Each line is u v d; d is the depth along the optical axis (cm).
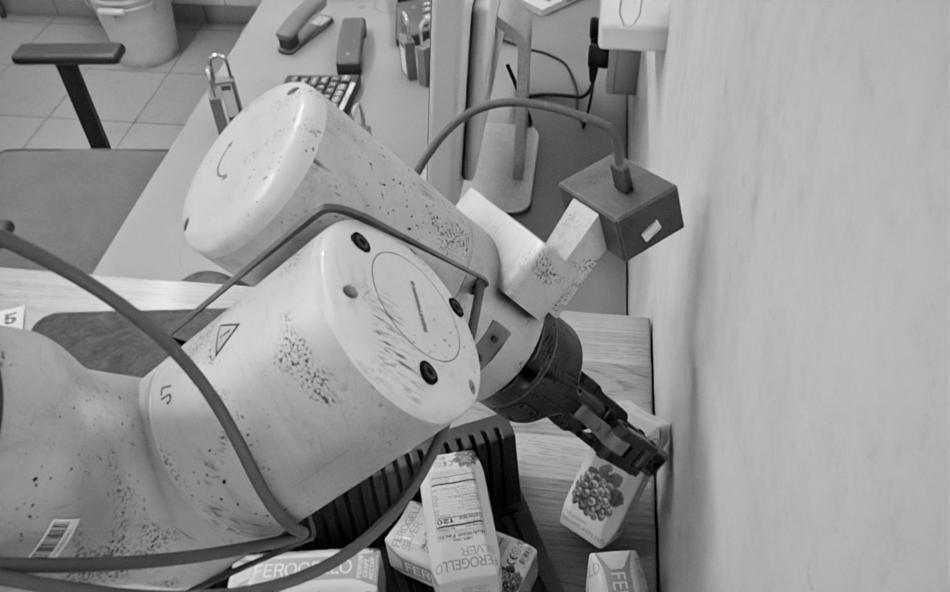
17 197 174.5
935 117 20.5
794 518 29.8
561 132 139.3
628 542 64.7
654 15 87.2
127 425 36.1
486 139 136.5
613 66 125.4
